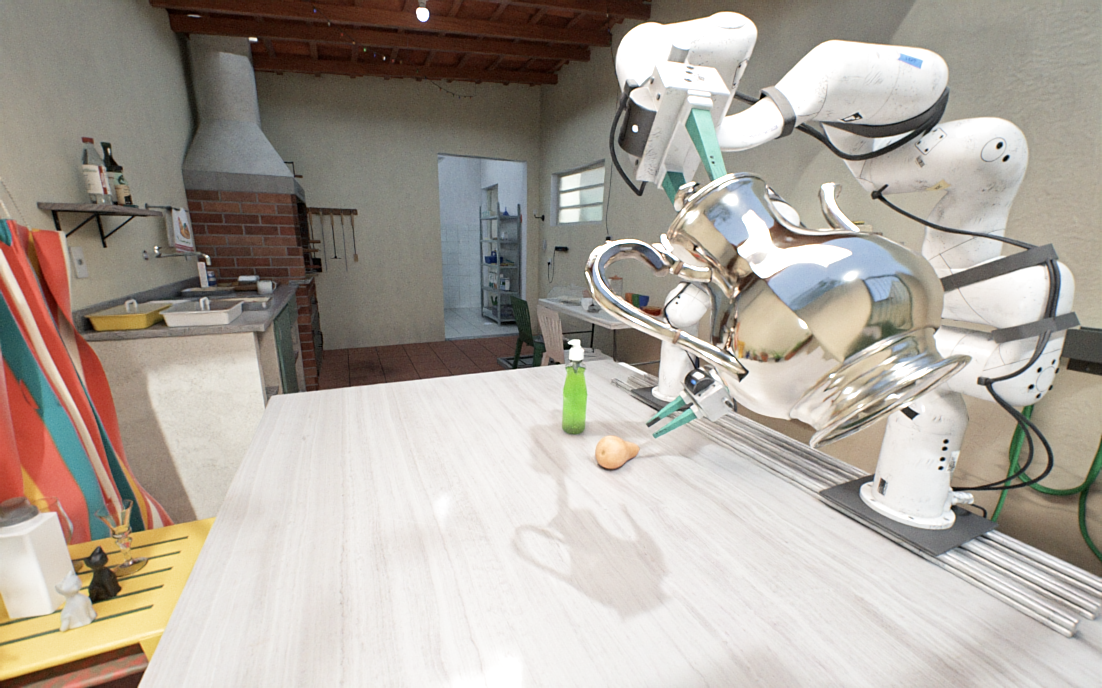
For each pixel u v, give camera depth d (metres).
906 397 0.283
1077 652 0.514
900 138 0.618
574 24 3.627
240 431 1.902
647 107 0.407
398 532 0.702
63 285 1.351
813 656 0.503
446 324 6.568
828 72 0.514
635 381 1.428
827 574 0.628
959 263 0.609
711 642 0.518
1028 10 1.586
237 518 0.730
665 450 0.993
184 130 3.078
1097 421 1.524
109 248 1.935
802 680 0.475
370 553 0.655
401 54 4.107
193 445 1.843
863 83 0.516
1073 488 1.557
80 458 1.263
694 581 0.611
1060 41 1.524
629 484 0.852
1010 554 0.671
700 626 0.540
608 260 0.328
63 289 1.352
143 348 1.697
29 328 1.197
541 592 0.588
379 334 5.178
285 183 3.193
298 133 4.399
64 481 1.230
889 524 0.700
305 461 0.918
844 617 0.556
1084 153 1.497
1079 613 0.566
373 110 4.614
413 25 3.245
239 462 1.930
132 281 2.115
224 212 3.092
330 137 4.516
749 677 0.477
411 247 5.093
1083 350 1.467
